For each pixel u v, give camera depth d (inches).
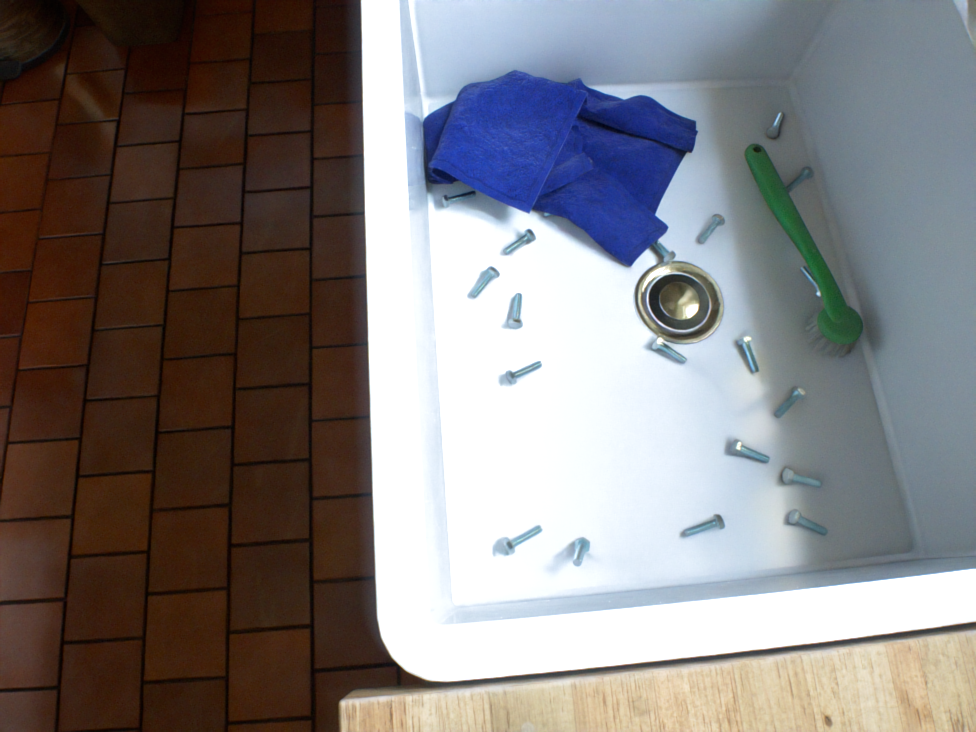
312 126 60.35
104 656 45.62
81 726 44.14
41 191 57.38
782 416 24.76
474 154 26.11
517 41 26.50
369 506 49.35
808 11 26.04
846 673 13.26
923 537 23.11
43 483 49.35
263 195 57.57
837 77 26.25
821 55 27.22
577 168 26.13
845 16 25.32
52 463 49.85
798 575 21.04
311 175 58.58
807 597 14.10
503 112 26.93
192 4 64.43
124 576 47.35
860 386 25.19
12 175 57.88
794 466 24.17
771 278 26.58
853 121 25.48
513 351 25.38
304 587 47.43
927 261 22.04
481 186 26.09
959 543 21.34
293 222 56.77
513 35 26.19
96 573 47.36
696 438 24.44
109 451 50.24
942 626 14.87
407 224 16.79
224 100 60.75
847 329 24.39
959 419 21.05
